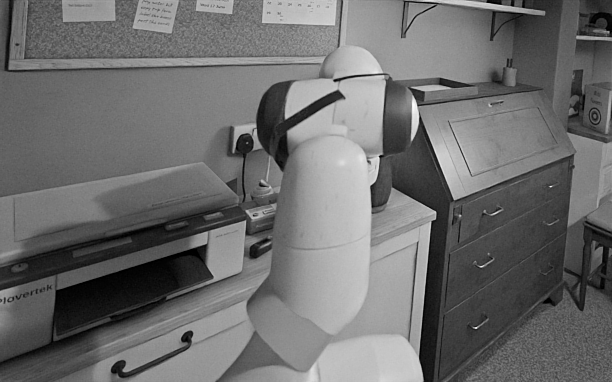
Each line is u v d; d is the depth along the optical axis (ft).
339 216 1.460
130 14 3.603
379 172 4.229
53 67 3.254
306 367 1.365
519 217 5.651
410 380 1.559
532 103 6.732
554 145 6.399
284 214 1.464
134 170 3.746
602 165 7.417
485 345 5.285
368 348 1.598
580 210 7.584
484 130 5.568
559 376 5.311
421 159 4.907
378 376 1.516
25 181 3.237
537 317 6.344
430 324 4.674
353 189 1.514
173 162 3.966
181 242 2.805
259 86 4.507
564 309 6.579
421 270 4.335
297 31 4.733
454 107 5.456
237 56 4.278
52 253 2.463
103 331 2.500
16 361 2.254
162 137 3.884
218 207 3.126
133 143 3.724
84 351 2.353
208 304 2.801
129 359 2.510
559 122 6.914
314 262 1.412
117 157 3.648
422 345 4.743
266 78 4.556
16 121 3.175
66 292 2.531
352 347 1.597
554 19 7.412
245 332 3.039
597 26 9.841
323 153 1.510
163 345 2.638
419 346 4.407
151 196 3.101
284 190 1.497
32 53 3.181
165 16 3.788
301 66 4.845
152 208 2.932
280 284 1.425
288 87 1.803
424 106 5.109
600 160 7.378
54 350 2.342
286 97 1.765
